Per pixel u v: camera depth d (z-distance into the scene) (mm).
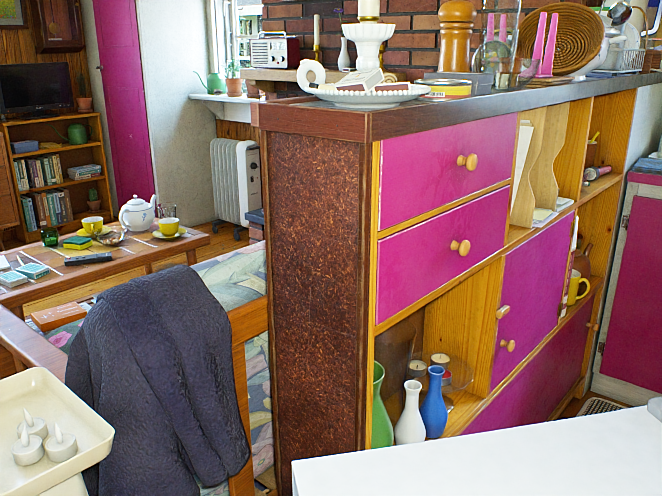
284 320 840
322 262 753
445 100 763
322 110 673
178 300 834
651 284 1725
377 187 692
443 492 419
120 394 769
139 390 767
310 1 2570
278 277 822
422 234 803
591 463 446
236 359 913
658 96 1822
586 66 1303
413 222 778
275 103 727
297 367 850
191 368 799
